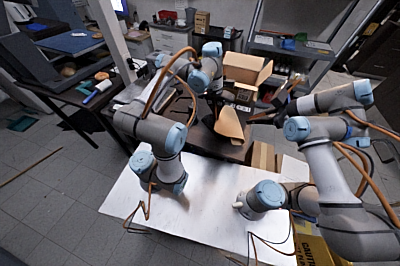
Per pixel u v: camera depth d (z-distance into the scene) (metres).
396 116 1.693
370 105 2.095
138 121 0.303
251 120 0.538
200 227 0.542
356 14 1.468
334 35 1.627
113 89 0.941
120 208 0.572
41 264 1.039
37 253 1.076
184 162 0.712
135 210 0.563
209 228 0.541
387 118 1.782
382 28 2.682
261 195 0.429
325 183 0.265
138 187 0.626
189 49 0.233
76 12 1.936
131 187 0.625
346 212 0.232
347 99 0.320
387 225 0.220
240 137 0.668
